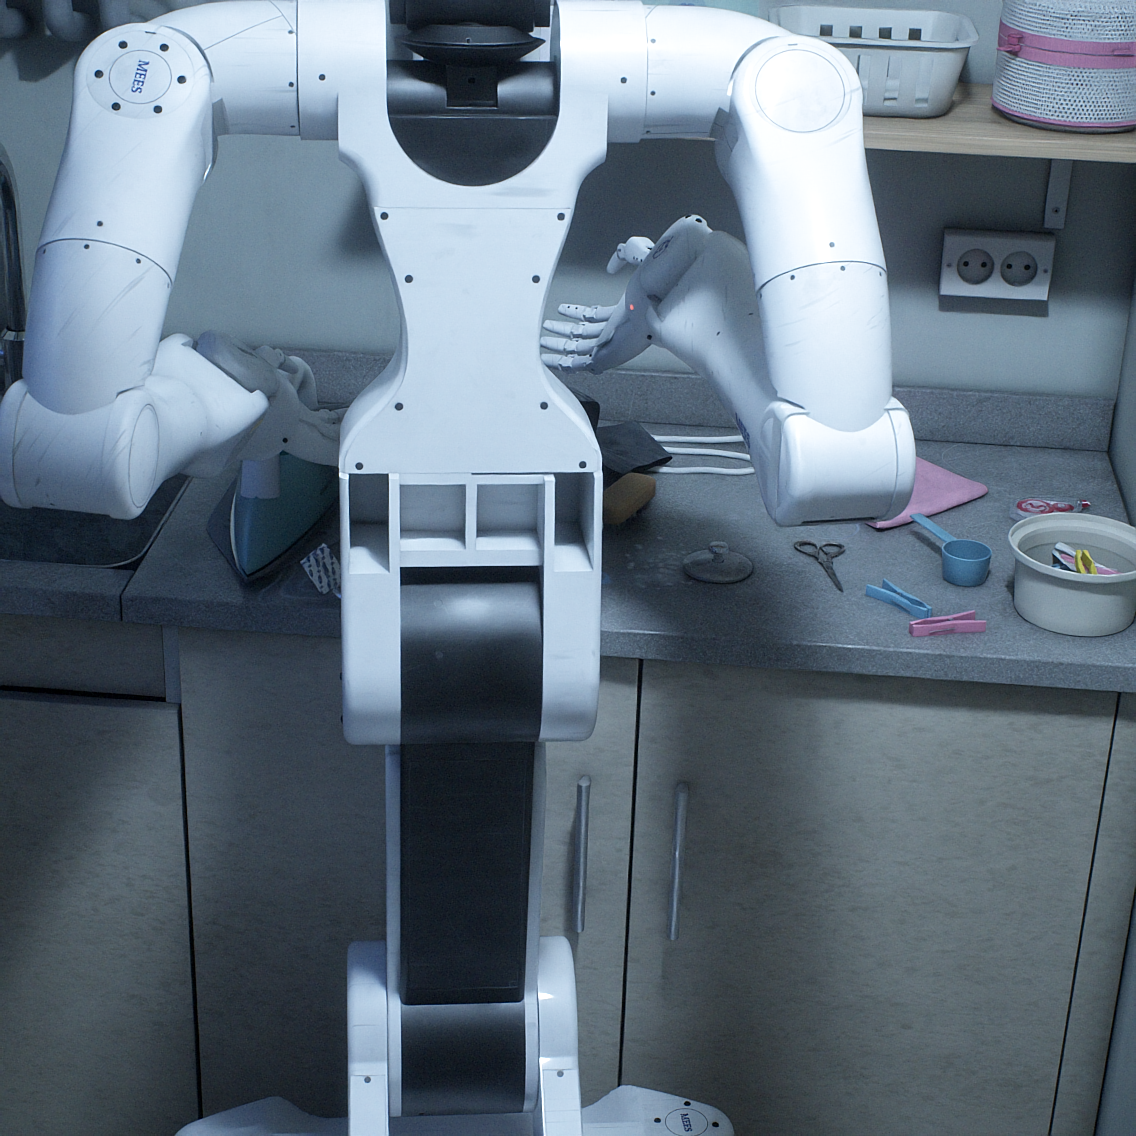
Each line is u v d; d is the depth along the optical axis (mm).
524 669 1704
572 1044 1937
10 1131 2410
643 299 1910
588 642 1703
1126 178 2353
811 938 2207
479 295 1633
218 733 2167
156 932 2277
